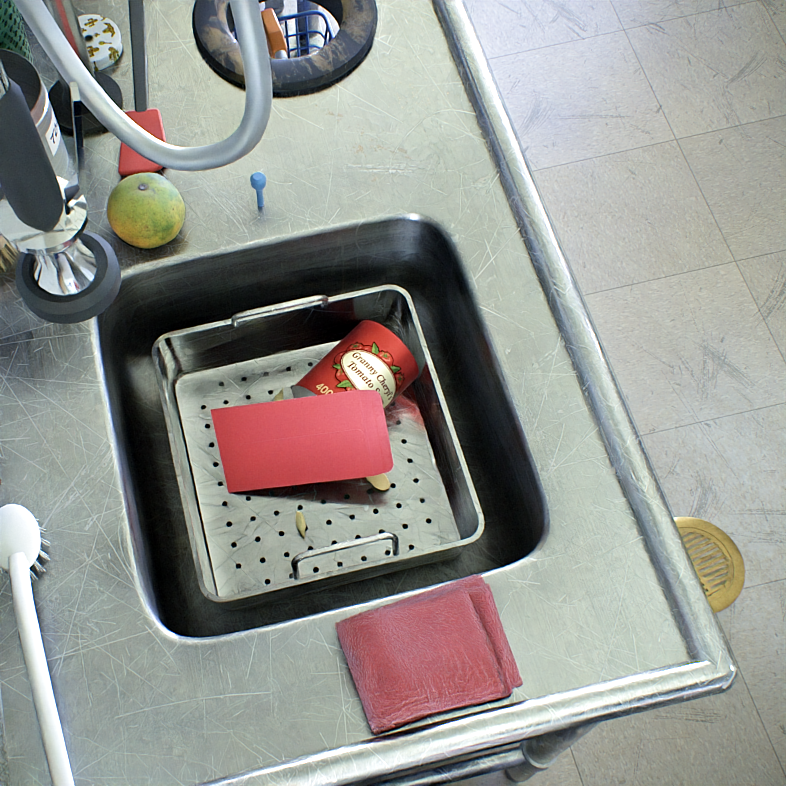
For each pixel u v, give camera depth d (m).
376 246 1.241
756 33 2.427
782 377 2.071
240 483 1.207
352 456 1.169
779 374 2.074
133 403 1.265
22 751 0.962
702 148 2.300
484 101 1.235
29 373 1.120
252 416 1.185
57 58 0.681
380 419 1.152
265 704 0.974
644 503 1.028
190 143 1.241
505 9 2.476
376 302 1.246
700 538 1.937
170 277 1.199
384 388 1.188
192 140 1.243
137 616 1.010
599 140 2.316
